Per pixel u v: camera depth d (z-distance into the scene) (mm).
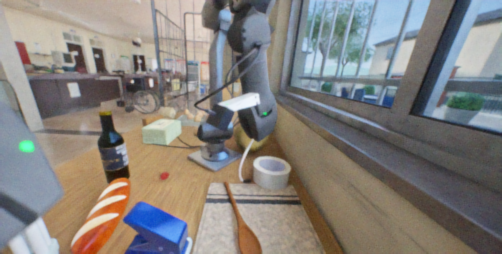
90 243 256
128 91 3799
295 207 391
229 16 461
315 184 445
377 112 391
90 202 366
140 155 577
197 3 4240
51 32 7023
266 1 282
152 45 11998
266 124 394
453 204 158
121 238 295
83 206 354
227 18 459
